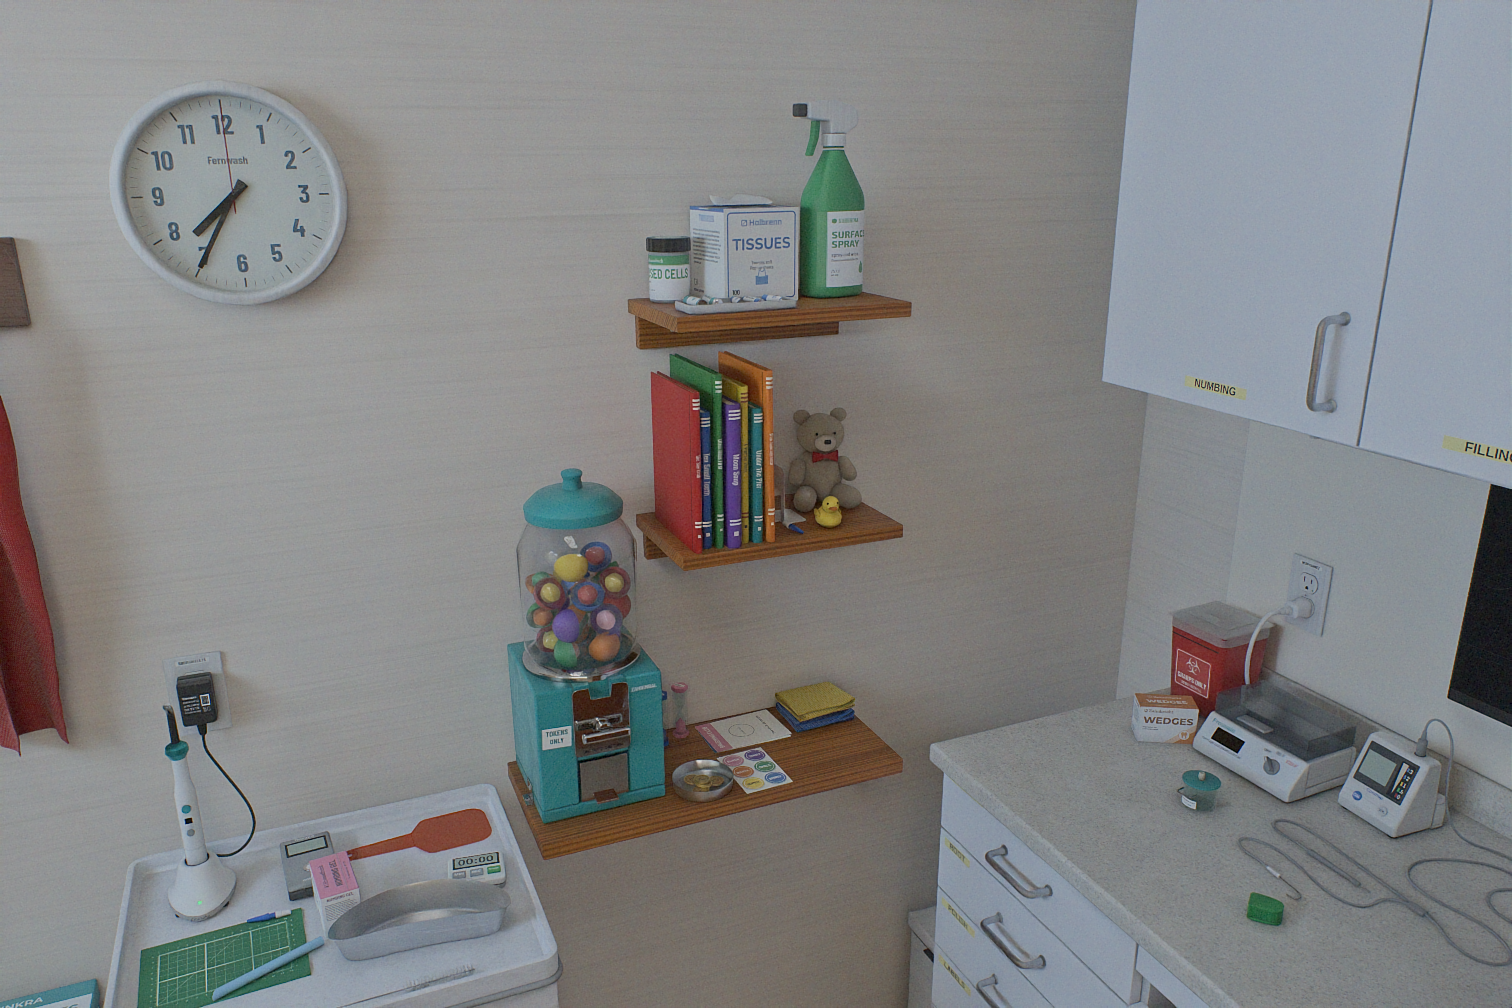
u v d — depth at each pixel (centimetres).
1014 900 158.4
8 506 127.3
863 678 192.2
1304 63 125.6
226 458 142.1
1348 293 124.1
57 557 137.6
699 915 192.5
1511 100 105.6
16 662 138.3
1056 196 180.3
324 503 148.4
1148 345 153.5
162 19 126.5
